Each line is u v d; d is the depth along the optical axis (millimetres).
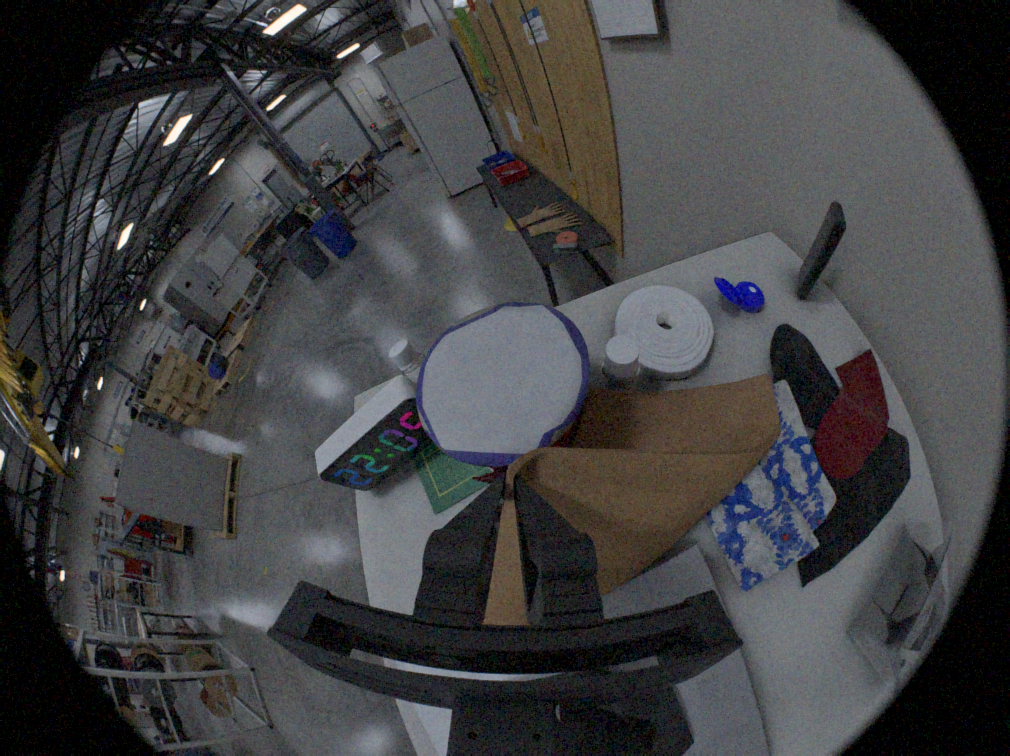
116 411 4158
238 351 3125
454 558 76
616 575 152
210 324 4234
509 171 1595
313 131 5399
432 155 2183
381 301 2120
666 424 230
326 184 3254
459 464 291
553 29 416
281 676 825
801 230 237
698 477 134
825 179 145
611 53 354
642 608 162
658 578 170
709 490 137
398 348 291
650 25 193
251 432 2102
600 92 503
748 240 290
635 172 639
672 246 669
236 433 2250
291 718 602
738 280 272
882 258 106
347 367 1888
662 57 255
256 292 3982
